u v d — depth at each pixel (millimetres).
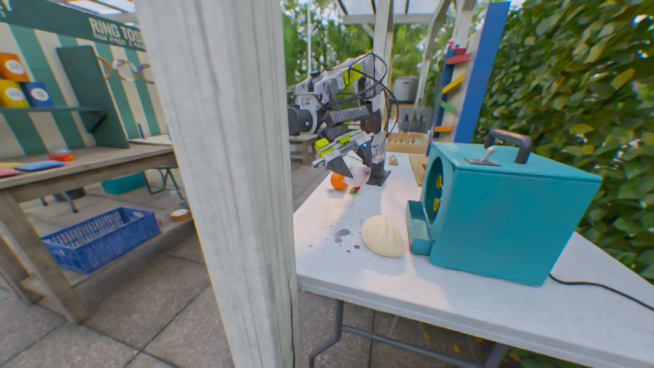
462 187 334
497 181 317
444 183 379
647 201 503
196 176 224
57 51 1118
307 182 2868
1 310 1073
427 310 334
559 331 296
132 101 1476
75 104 1212
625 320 313
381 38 1809
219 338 964
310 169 3430
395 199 698
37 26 1052
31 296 1100
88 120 1229
